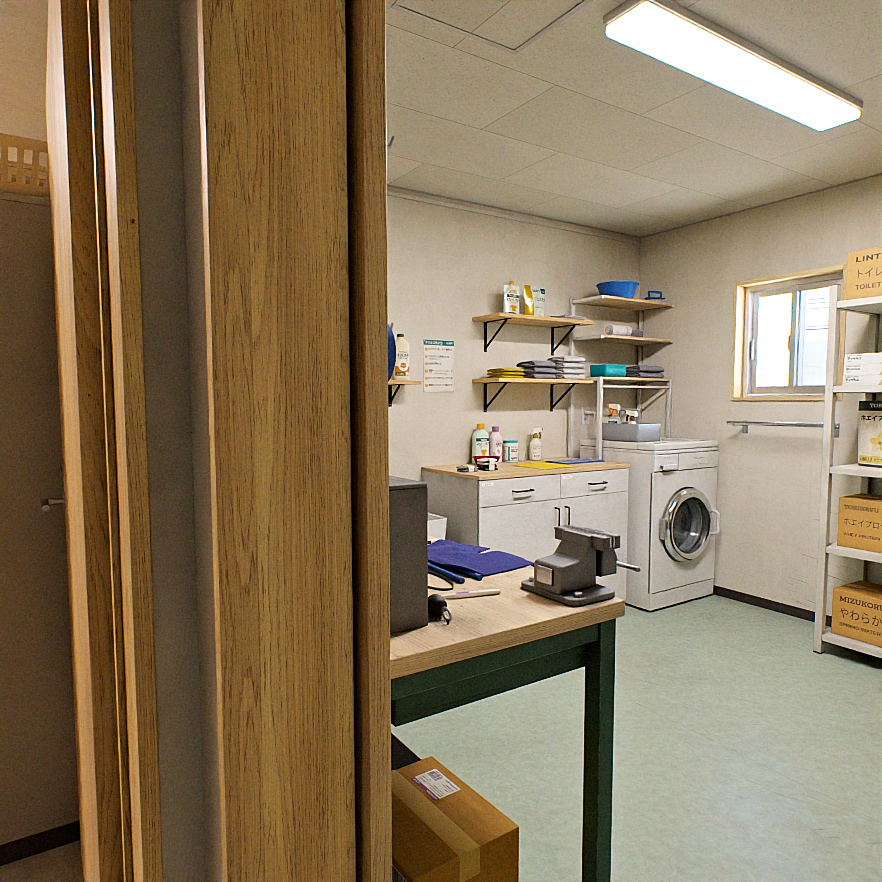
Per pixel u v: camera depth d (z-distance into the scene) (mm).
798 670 2968
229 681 734
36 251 1683
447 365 3676
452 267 3655
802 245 3579
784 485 3722
